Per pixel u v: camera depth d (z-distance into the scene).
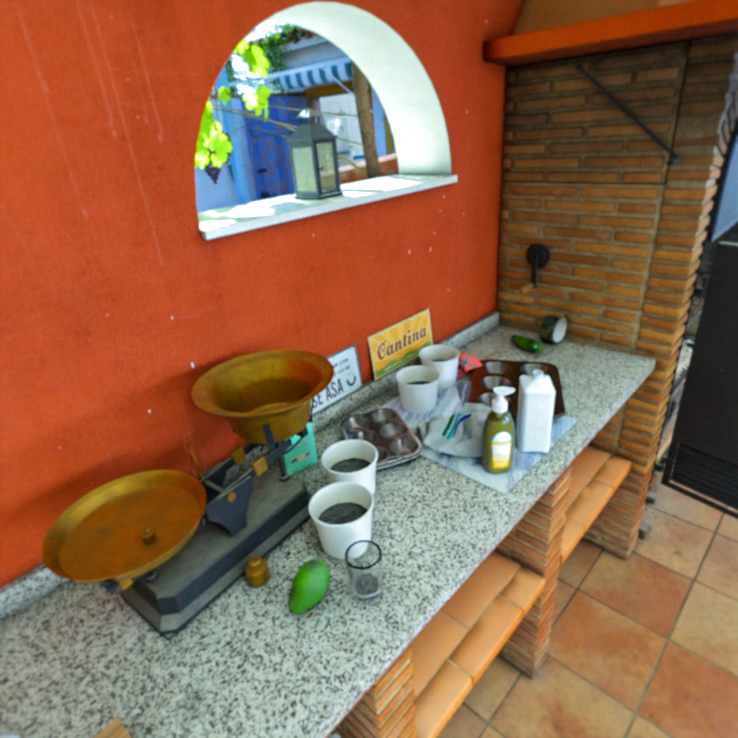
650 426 1.761
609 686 1.613
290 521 1.073
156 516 0.888
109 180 0.884
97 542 0.841
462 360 1.625
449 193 1.602
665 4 1.368
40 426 0.908
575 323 1.810
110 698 0.783
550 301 1.843
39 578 0.958
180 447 1.131
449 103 1.488
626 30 1.266
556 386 1.470
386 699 0.891
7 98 0.755
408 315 1.615
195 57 0.934
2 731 0.751
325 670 0.796
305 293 1.278
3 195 0.782
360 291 1.423
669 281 1.541
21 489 0.913
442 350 1.643
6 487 0.894
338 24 1.275
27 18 0.747
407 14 1.280
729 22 1.145
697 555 2.044
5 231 0.795
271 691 0.773
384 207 1.404
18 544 0.934
